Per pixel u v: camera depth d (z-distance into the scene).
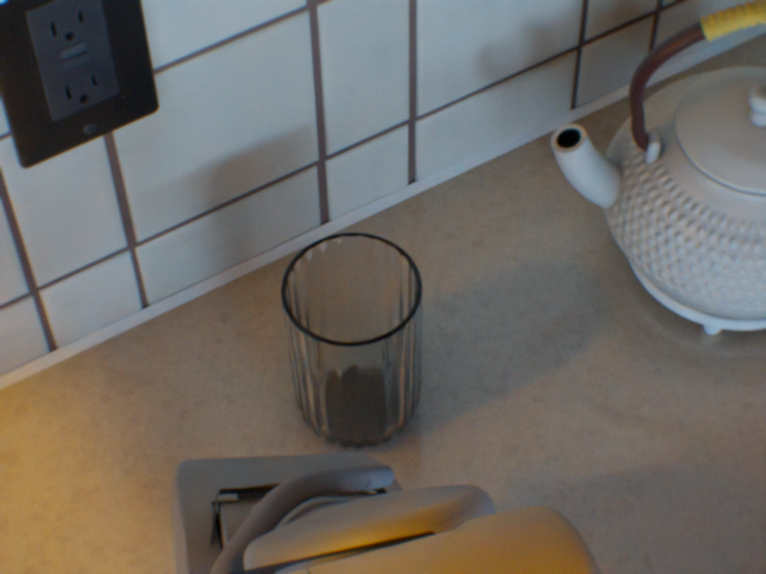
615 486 0.787
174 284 0.852
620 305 0.853
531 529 0.323
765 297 0.782
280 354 0.838
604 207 0.822
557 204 0.896
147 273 0.833
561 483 0.788
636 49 0.925
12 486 0.792
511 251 0.877
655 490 0.785
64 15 0.667
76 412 0.818
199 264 0.851
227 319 0.852
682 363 0.830
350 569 0.324
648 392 0.820
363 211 0.893
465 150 0.906
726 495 0.782
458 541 0.323
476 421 0.811
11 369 0.828
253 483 0.568
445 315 0.851
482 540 0.322
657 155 0.797
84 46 0.684
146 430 0.811
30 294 0.797
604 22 0.890
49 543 0.772
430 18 0.807
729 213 0.775
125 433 0.810
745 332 0.841
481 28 0.835
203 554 0.527
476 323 0.848
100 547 0.771
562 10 0.861
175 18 0.713
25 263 0.778
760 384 0.821
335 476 0.504
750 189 0.767
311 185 0.854
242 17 0.736
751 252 0.773
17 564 0.765
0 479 0.794
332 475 0.503
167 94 0.745
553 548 0.317
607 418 0.811
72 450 0.804
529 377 0.827
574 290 0.860
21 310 0.799
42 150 0.719
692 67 0.960
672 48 0.740
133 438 0.808
